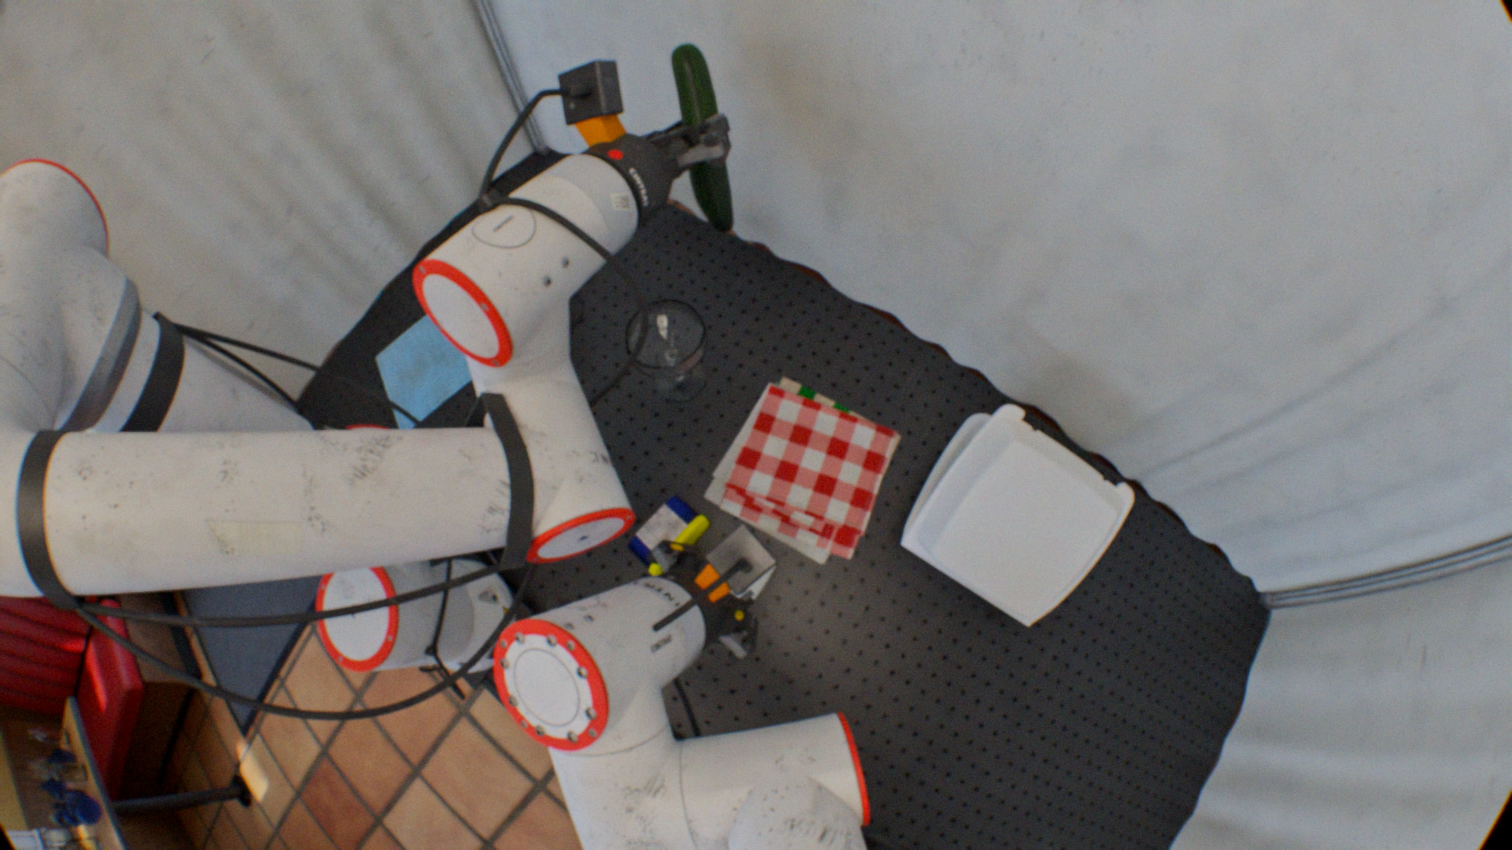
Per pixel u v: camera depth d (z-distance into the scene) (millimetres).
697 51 384
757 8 411
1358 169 143
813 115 501
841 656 548
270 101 400
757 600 579
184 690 906
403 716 1094
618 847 205
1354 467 273
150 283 352
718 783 224
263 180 463
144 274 337
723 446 657
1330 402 275
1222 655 487
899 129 443
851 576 586
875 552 597
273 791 903
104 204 230
